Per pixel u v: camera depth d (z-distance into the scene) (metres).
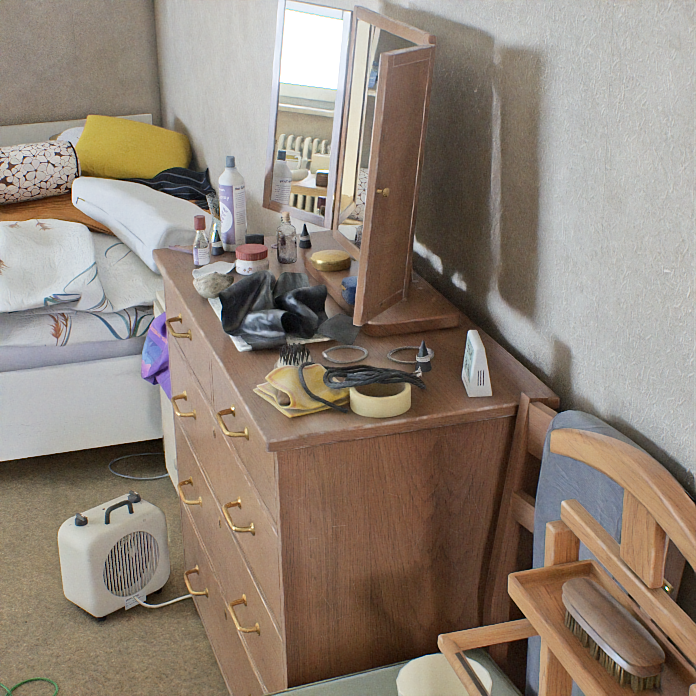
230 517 2.241
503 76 2.162
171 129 5.277
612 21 1.796
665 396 1.790
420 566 2.109
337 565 2.062
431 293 2.432
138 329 3.523
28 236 3.685
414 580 2.115
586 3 1.860
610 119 1.838
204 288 2.471
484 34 2.214
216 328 2.361
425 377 2.140
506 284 2.261
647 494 1.332
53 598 3.151
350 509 2.033
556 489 1.932
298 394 2.030
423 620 2.147
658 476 1.328
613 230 1.871
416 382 2.049
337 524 2.036
